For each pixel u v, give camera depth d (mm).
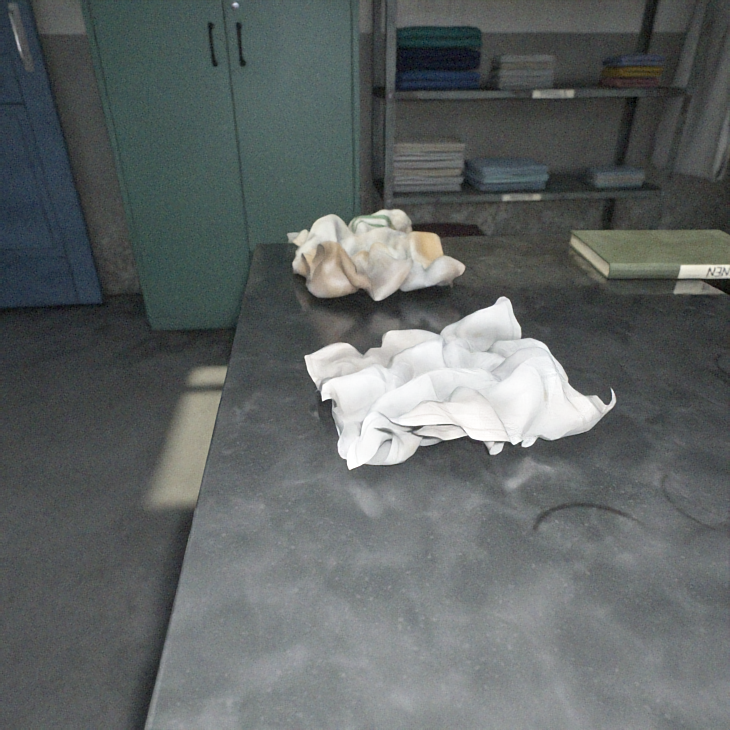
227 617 301
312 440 440
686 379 520
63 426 1742
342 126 2028
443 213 2688
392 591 315
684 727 250
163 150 2007
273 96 1957
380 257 678
